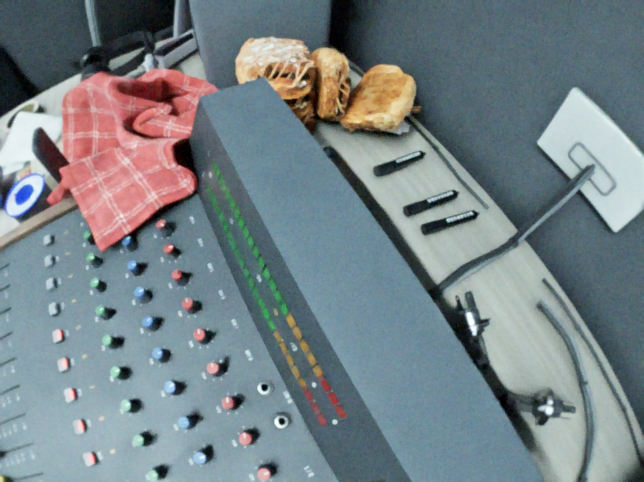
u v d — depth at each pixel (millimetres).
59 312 259
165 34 734
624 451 252
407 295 205
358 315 198
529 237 407
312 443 224
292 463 216
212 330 264
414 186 432
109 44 551
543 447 270
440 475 152
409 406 172
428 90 465
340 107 417
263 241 233
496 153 403
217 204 290
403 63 483
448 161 444
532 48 277
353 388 179
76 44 1098
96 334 254
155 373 243
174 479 202
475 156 442
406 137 480
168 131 363
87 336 252
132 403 220
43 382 226
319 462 217
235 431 226
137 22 657
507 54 311
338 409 193
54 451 197
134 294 275
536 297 358
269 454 218
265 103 292
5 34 810
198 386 241
